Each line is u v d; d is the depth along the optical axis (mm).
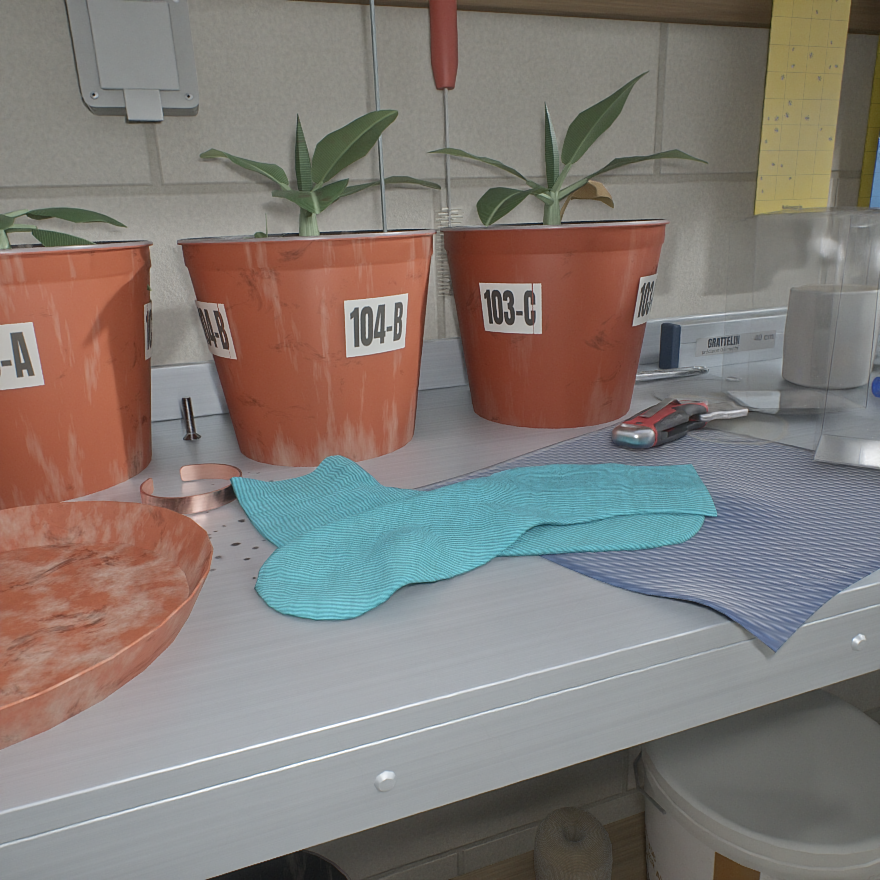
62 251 406
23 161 568
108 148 586
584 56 699
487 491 418
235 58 599
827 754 691
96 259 427
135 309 469
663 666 290
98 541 388
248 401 494
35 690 264
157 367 623
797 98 734
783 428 549
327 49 620
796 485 435
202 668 278
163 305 633
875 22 779
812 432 537
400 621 305
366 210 669
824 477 446
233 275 452
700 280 817
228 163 619
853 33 791
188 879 241
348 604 311
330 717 248
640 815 941
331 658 281
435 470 487
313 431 491
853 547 354
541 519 368
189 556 351
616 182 748
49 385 427
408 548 343
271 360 471
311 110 629
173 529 370
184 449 554
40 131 567
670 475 446
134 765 229
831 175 839
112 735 243
